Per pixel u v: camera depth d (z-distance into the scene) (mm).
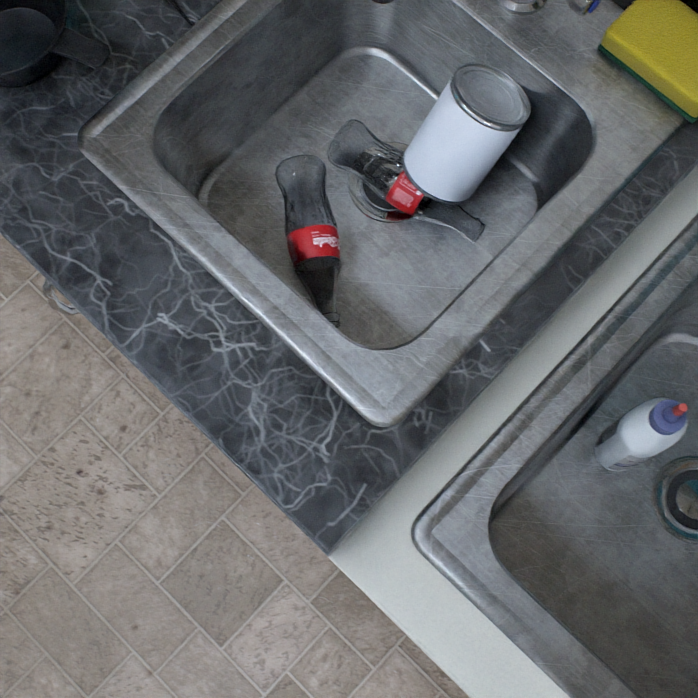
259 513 1691
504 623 809
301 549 1674
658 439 905
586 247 855
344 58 1073
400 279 1007
